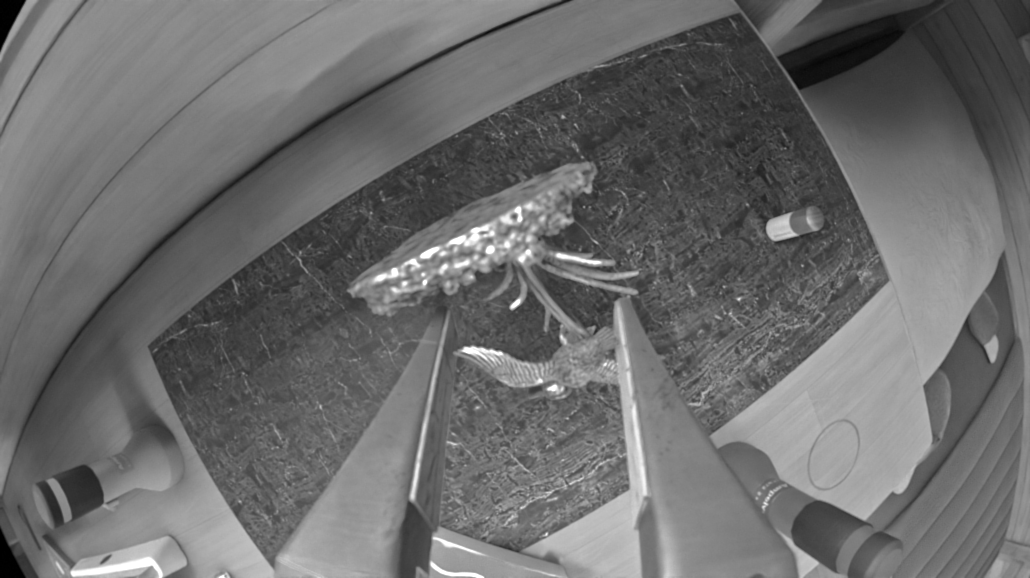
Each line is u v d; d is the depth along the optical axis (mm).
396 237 276
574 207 286
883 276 306
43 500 93
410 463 117
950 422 695
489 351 164
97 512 238
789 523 195
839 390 299
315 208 273
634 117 292
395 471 115
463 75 285
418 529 112
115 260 235
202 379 260
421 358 147
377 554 96
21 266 131
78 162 135
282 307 268
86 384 247
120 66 116
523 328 280
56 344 229
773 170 299
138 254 255
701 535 95
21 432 228
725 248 293
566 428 280
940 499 659
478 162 282
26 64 51
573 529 278
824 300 299
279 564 92
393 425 127
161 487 229
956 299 548
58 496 110
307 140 275
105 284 245
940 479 666
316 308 270
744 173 297
